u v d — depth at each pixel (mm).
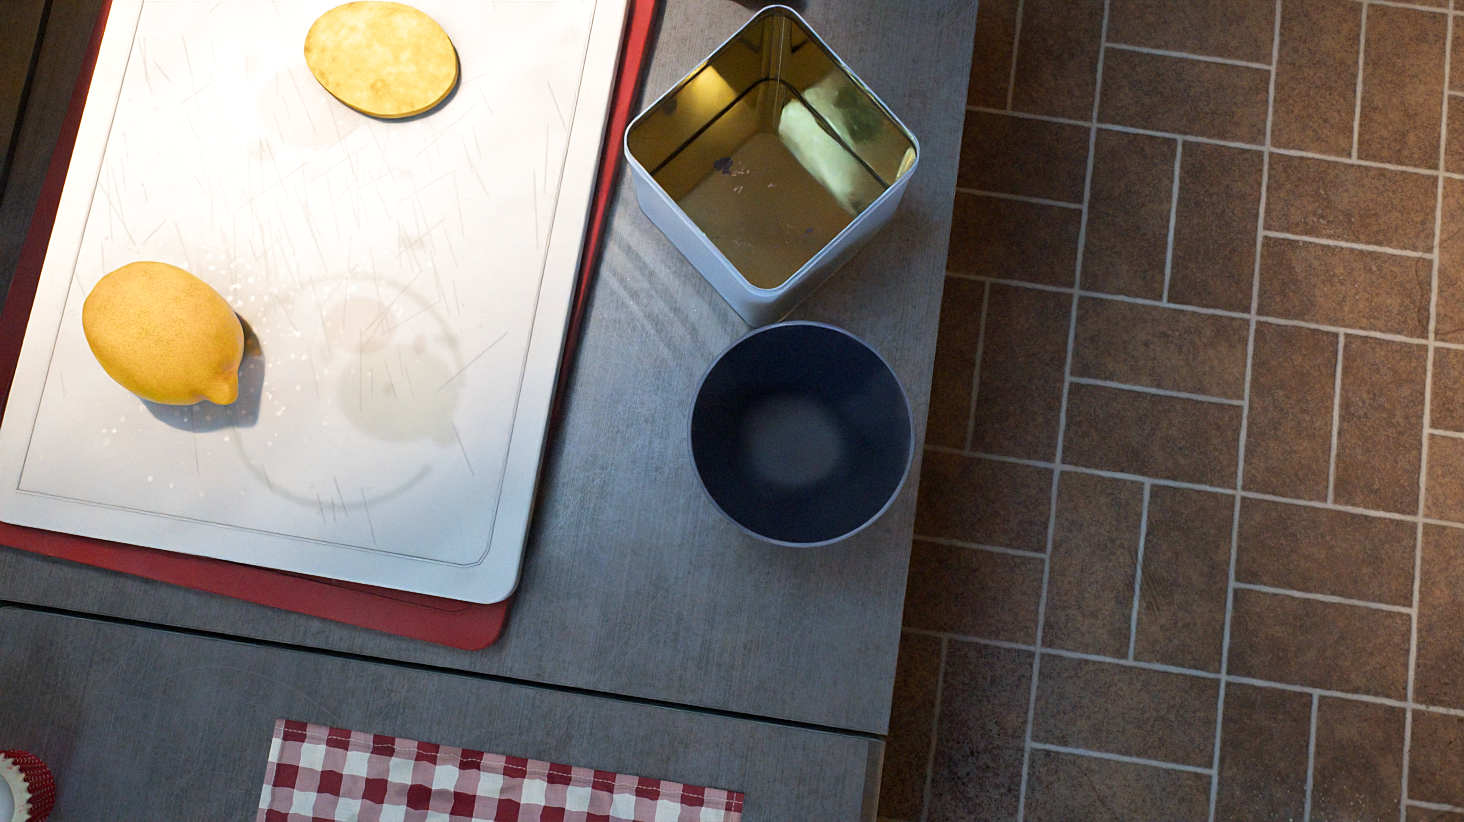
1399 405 1645
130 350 615
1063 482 1629
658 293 727
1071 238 1682
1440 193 1692
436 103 700
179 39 714
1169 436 1639
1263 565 1612
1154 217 1687
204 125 706
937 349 1658
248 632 696
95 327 620
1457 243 1681
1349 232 1683
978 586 1608
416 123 706
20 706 690
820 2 756
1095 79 1718
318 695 691
